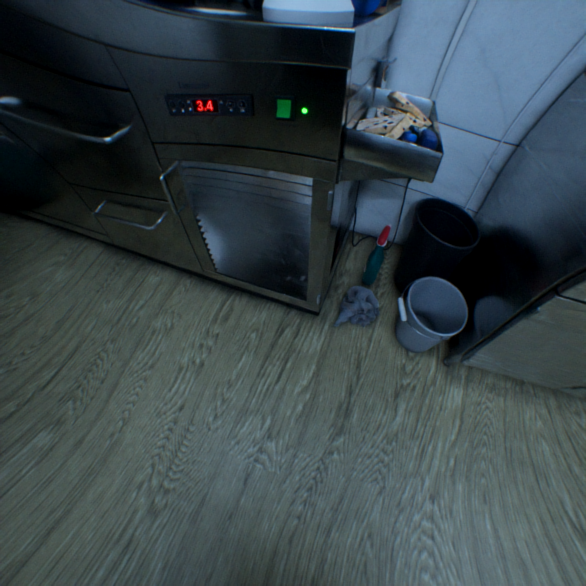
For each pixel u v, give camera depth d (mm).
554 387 668
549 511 626
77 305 973
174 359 875
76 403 745
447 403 805
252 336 939
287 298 833
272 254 680
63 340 876
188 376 845
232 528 583
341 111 326
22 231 1241
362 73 363
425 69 584
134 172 565
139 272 1084
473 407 789
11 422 714
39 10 317
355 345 930
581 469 683
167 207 649
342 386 848
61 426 705
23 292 1002
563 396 798
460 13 503
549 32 498
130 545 564
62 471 643
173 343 909
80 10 294
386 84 651
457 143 718
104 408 745
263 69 299
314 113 341
